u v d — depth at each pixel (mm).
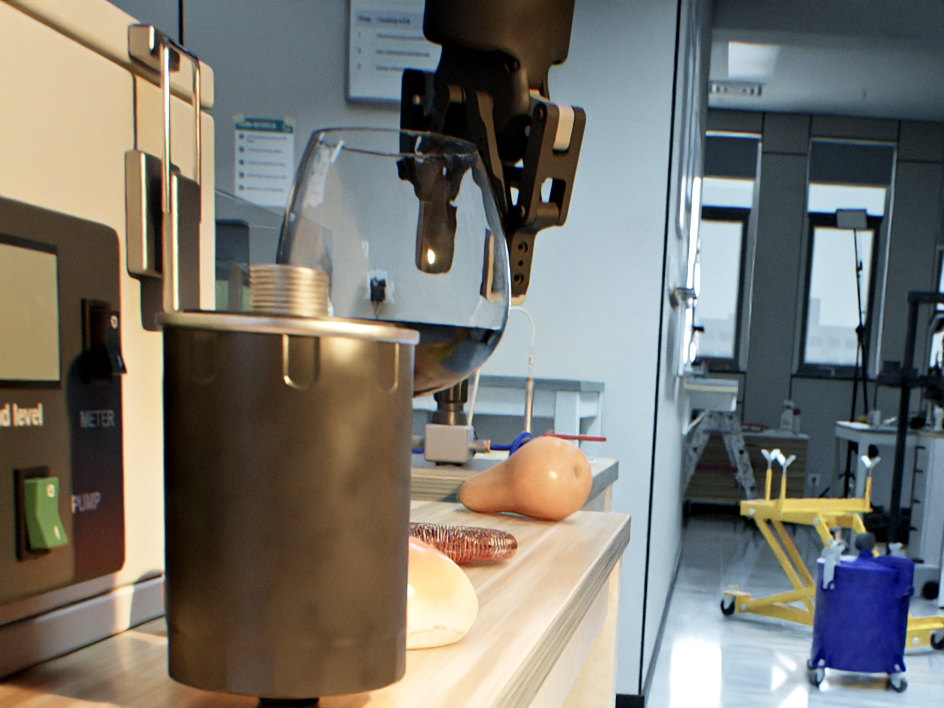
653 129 3727
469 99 752
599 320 3830
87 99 521
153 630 596
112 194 547
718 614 6036
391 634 467
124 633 586
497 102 749
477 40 726
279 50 3713
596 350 3846
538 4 725
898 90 9585
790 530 10079
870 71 9086
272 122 3747
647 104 3715
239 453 430
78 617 542
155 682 500
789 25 7258
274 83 3730
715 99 10247
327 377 430
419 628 582
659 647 5063
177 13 3702
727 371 10951
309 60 3716
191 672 451
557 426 3211
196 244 587
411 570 581
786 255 10771
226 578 439
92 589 553
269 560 437
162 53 548
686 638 5400
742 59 8829
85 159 522
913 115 10379
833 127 10576
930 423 8752
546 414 3214
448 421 1362
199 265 592
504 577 822
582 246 3792
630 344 3840
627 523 1234
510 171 758
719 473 10510
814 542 9336
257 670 444
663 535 5071
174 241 567
